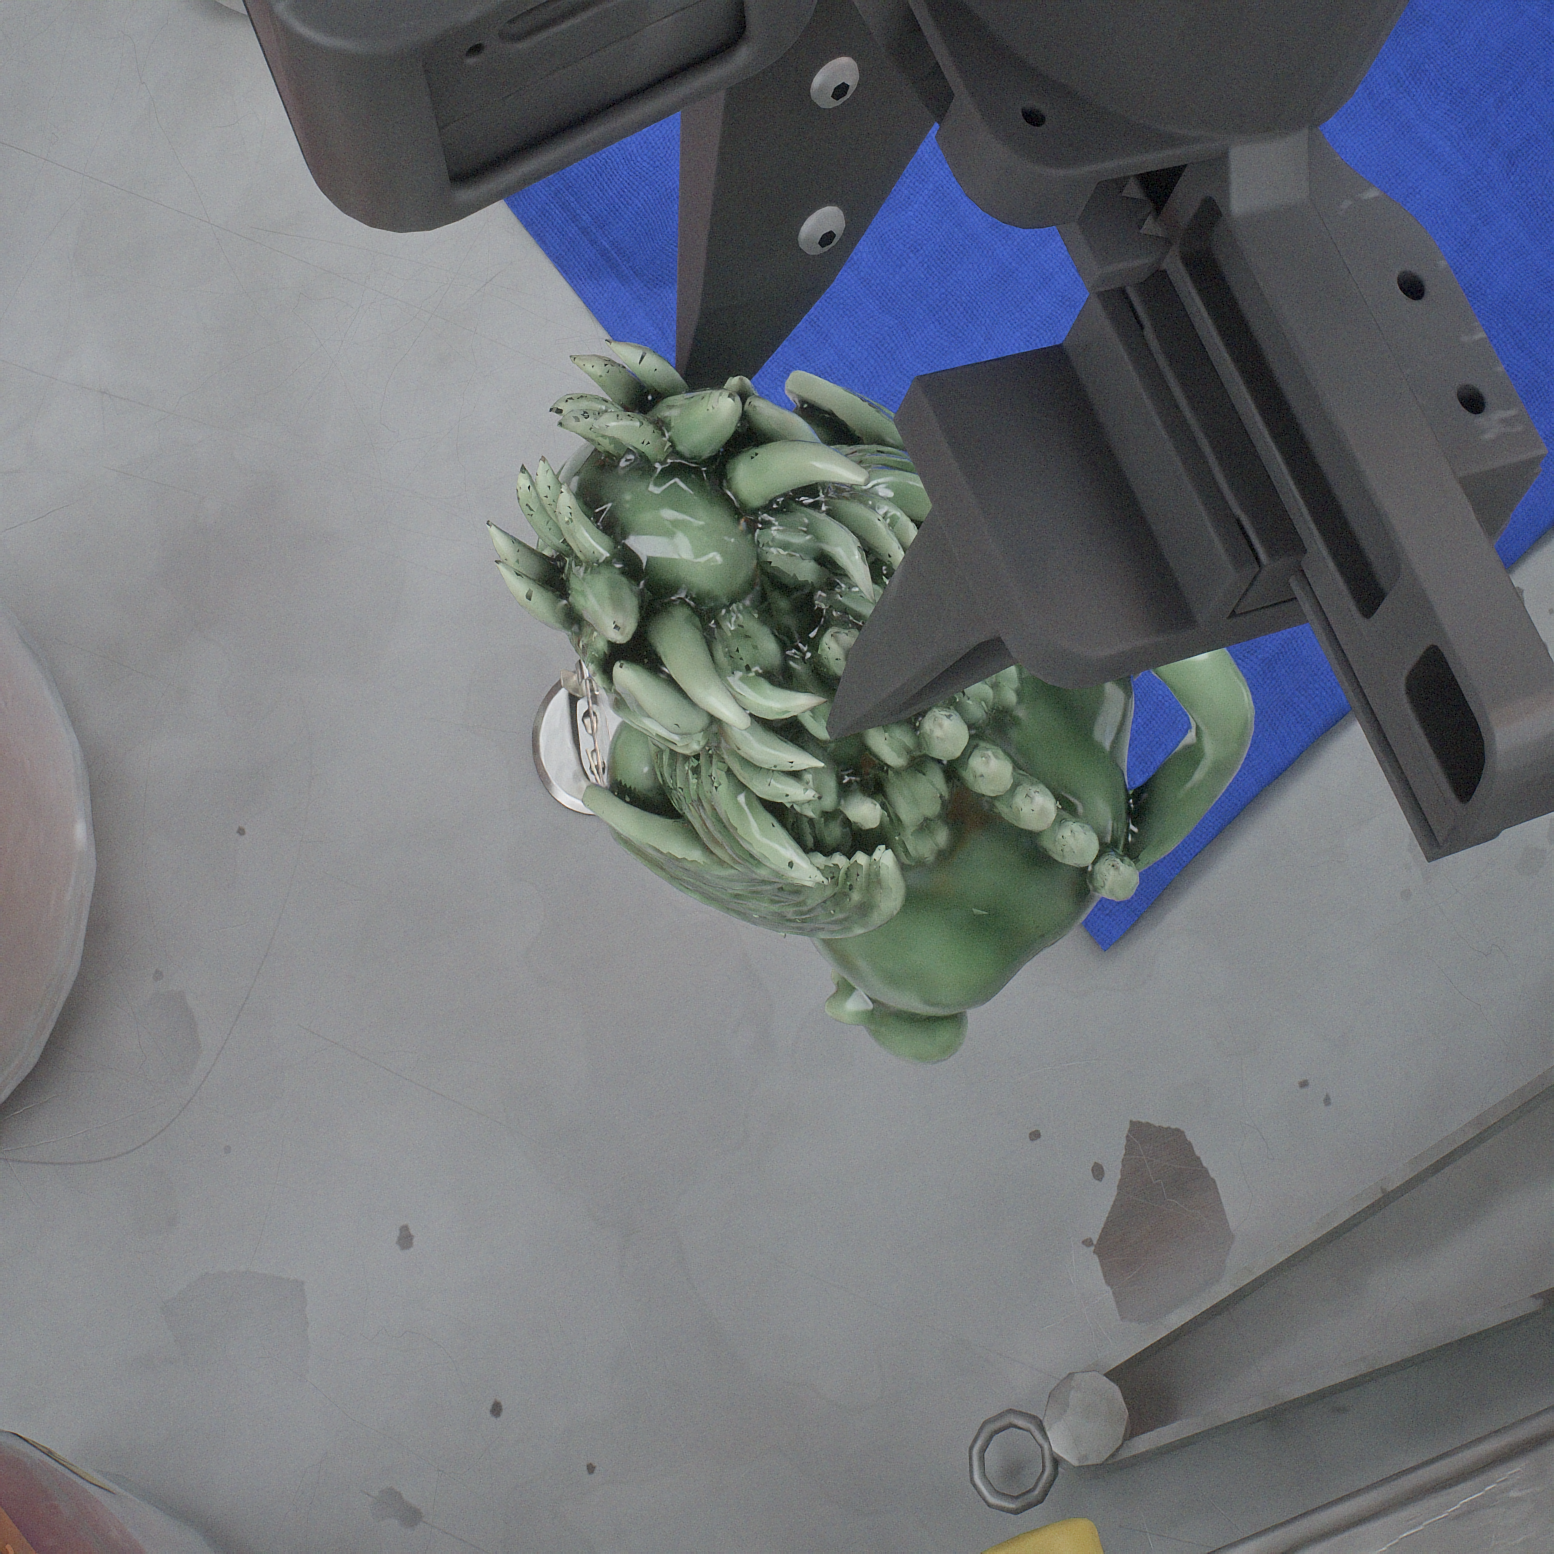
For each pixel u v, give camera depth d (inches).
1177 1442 24.83
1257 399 13.83
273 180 29.02
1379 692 13.42
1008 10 13.48
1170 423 13.80
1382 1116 25.94
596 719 27.35
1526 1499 13.38
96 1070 26.98
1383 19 13.69
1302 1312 25.57
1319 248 13.84
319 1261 26.39
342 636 27.82
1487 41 28.13
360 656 27.76
